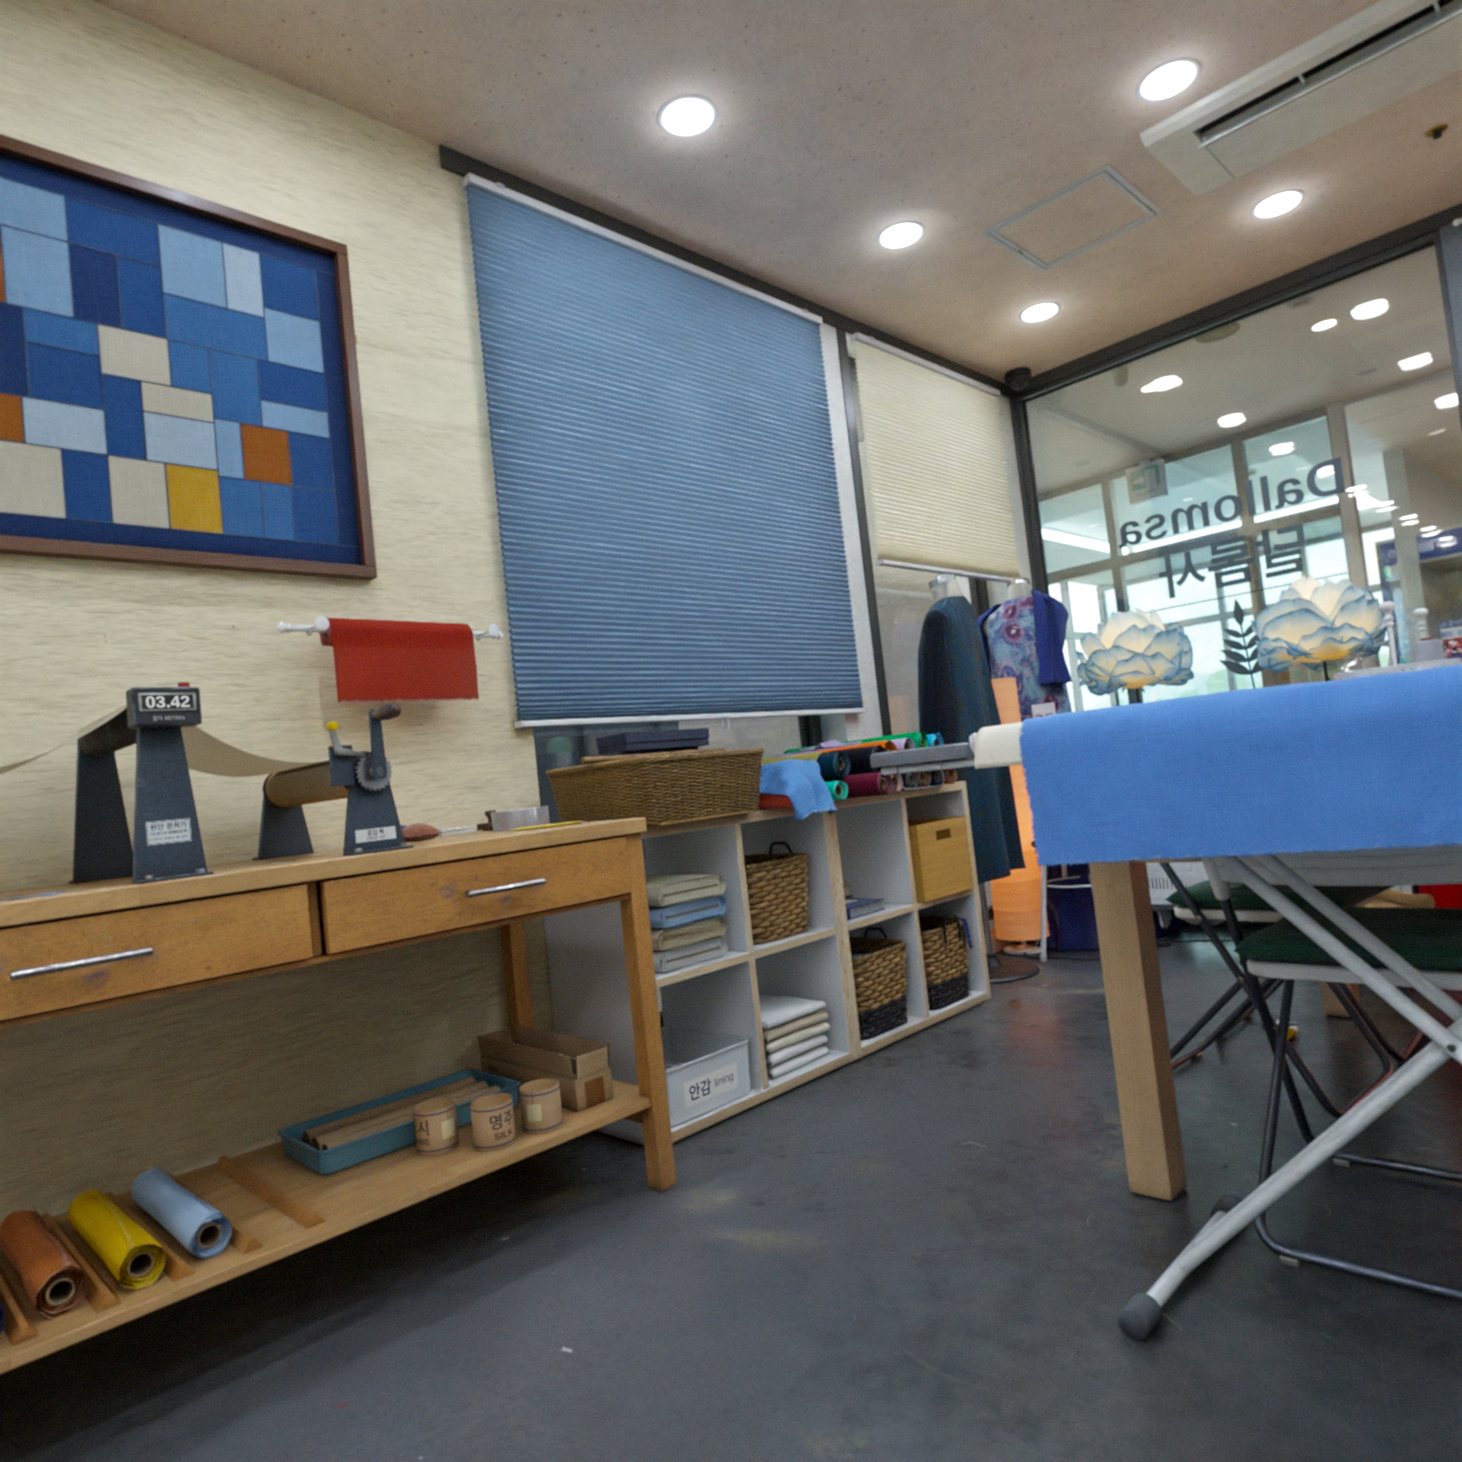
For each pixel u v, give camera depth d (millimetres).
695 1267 1720
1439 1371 1247
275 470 2211
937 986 3175
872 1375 1363
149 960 1433
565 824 2156
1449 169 3273
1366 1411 1189
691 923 2642
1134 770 1321
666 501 3036
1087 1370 1323
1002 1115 2282
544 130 2608
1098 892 1839
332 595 2285
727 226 3153
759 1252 1750
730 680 3152
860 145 2814
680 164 2812
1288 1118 2090
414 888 1735
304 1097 2119
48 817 1849
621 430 2943
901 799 3121
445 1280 1771
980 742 1495
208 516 2099
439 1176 1754
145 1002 1928
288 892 1582
